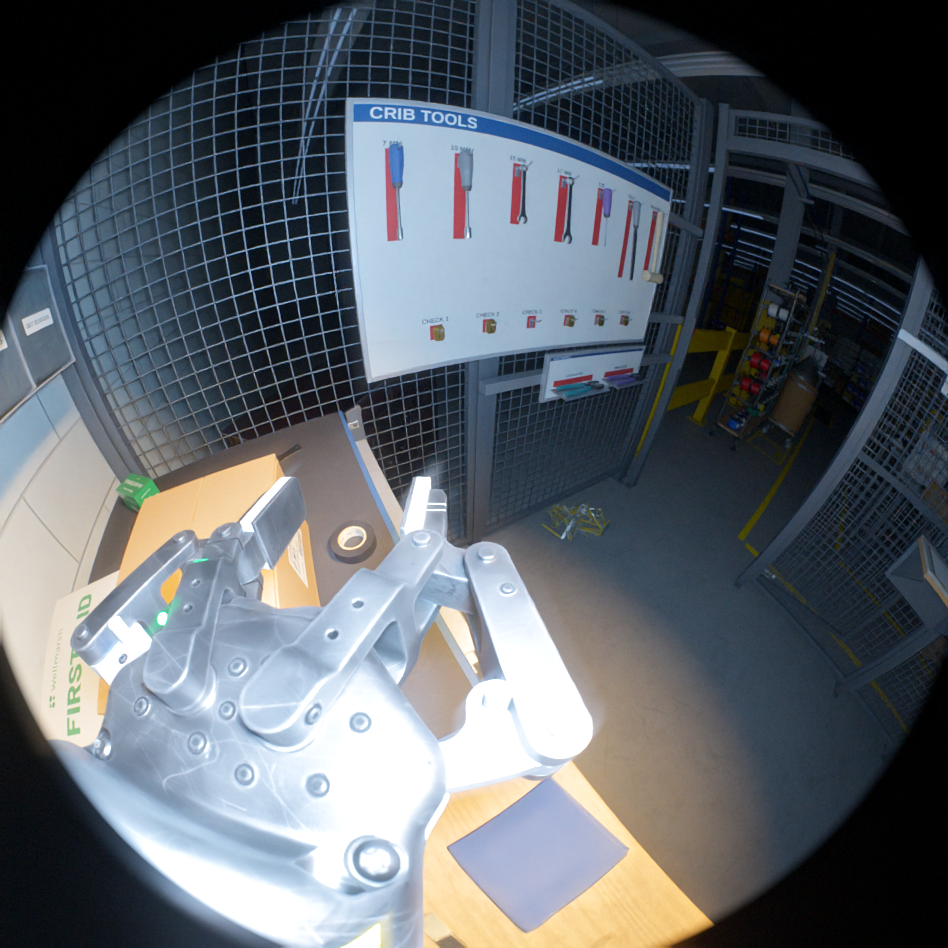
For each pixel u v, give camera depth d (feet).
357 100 1.016
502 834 0.764
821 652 3.119
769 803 1.805
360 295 2.030
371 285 2.033
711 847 1.632
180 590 0.183
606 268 2.936
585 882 0.561
